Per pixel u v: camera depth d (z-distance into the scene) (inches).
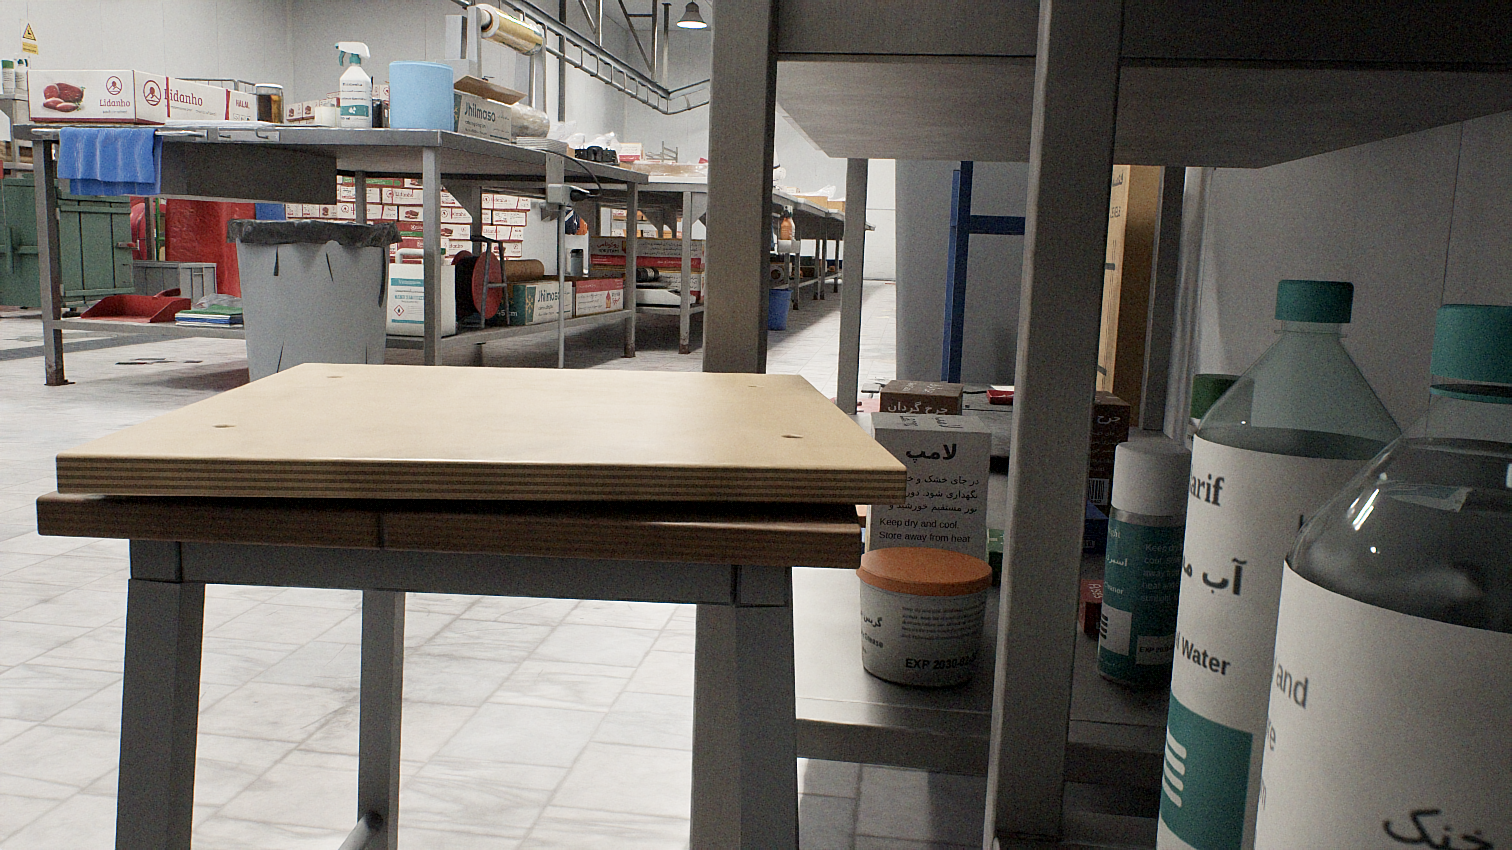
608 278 211.84
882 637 35.07
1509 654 10.45
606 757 49.24
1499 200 41.60
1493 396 11.29
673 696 56.09
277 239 120.63
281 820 43.05
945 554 37.24
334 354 124.65
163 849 17.72
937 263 122.28
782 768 17.35
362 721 28.51
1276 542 19.90
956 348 94.23
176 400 144.21
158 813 17.68
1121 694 34.96
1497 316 11.19
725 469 16.70
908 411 57.93
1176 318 91.65
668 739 51.23
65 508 16.62
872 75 33.72
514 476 16.44
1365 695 11.26
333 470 16.19
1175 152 55.01
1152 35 30.28
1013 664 25.70
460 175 221.01
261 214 328.52
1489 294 41.97
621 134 785.38
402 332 145.24
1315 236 60.71
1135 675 35.36
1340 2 29.57
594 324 293.79
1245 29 29.96
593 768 48.18
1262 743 20.39
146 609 17.40
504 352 216.55
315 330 123.27
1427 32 29.40
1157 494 34.52
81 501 16.61
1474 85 31.55
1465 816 10.76
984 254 121.46
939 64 31.28
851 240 89.32
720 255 30.79
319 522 16.54
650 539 16.44
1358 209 54.96
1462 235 44.30
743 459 17.10
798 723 32.38
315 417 19.55
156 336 224.39
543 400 22.50
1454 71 29.59
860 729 32.16
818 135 52.78
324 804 44.36
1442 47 29.40
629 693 56.27
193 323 149.98
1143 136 48.19
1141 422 88.80
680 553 16.45
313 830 42.41
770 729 17.30
